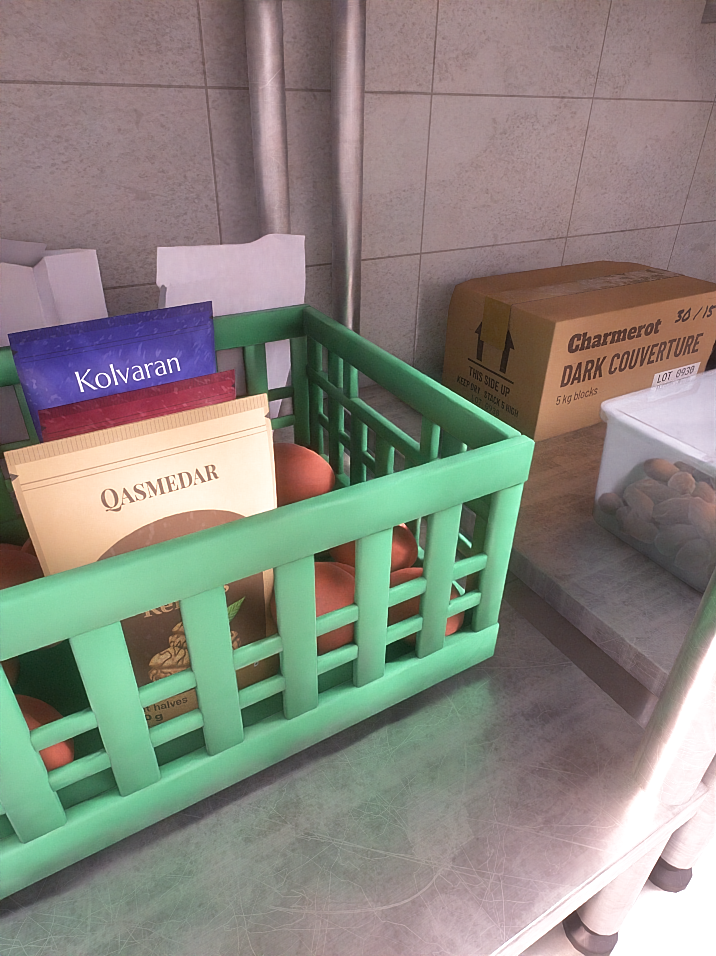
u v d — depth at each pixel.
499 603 0.437
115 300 0.709
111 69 0.606
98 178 0.644
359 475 0.575
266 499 0.370
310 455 0.510
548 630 0.799
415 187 0.836
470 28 0.771
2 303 0.514
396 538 0.473
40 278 0.502
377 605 0.366
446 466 0.338
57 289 0.535
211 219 0.721
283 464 0.499
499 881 0.341
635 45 0.910
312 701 0.378
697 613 0.329
